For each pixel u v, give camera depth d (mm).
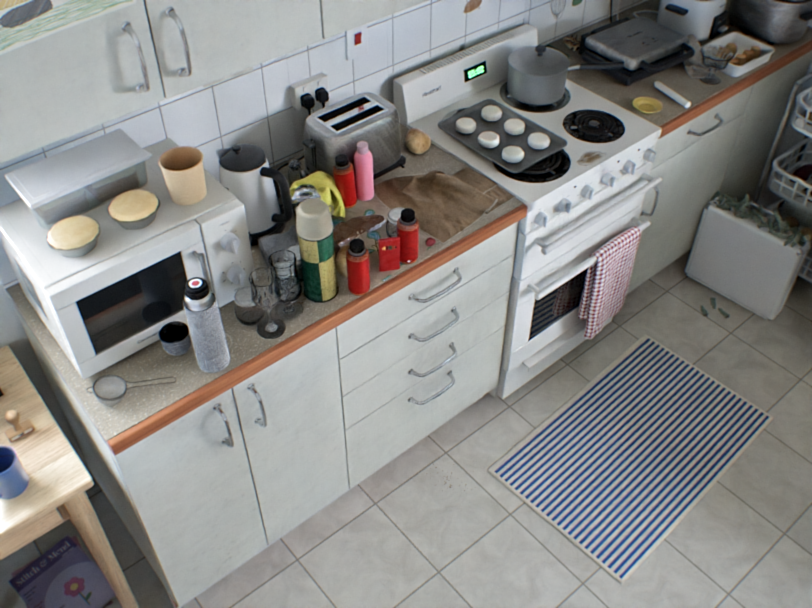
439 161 2384
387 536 2504
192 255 1785
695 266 3271
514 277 2450
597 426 2791
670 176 2788
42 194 1694
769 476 2643
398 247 1993
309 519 2549
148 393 1763
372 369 2205
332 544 2486
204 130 2146
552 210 2335
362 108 2238
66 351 1782
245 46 1701
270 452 2100
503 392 2796
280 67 2197
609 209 2439
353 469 2436
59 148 1901
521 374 2809
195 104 2084
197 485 1972
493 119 2491
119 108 1587
